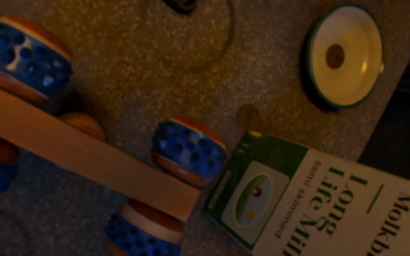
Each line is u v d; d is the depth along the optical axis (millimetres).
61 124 188
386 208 208
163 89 310
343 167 244
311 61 339
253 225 283
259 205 288
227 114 341
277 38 351
